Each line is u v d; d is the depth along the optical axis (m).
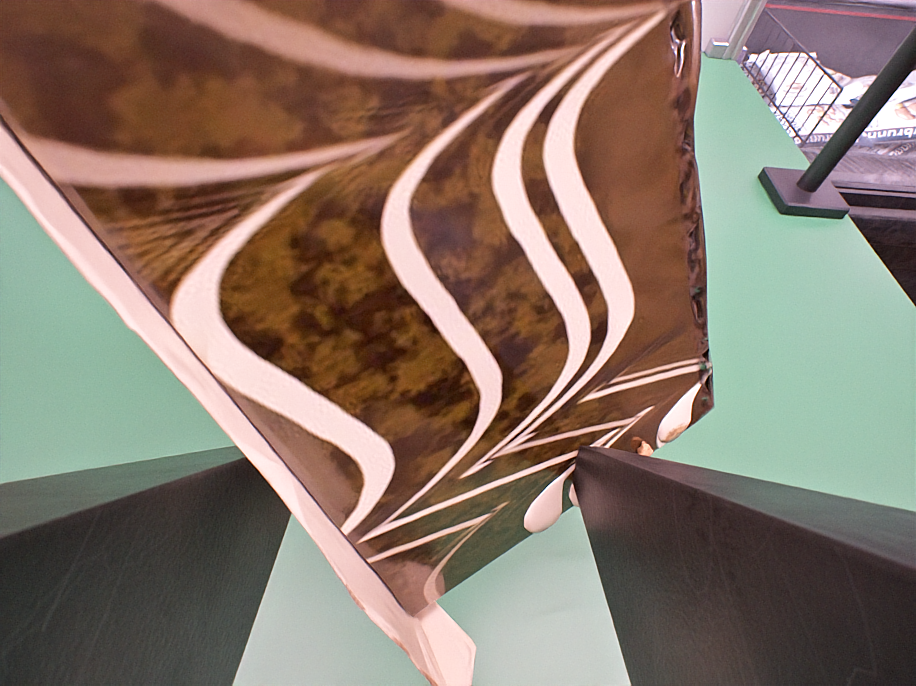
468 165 0.074
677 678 0.064
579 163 0.082
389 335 0.080
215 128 0.059
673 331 0.109
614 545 0.087
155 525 0.053
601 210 0.088
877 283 0.389
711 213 0.428
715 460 0.279
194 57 0.056
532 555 0.238
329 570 0.226
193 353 0.070
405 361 0.083
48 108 0.053
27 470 0.242
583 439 0.111
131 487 0.052
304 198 0.067
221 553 0.070
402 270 0.077
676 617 0.065
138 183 0.059
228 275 0.067
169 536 0.056
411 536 0.101
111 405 0.267
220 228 0.064
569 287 0.092
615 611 0.086
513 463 0.105
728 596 0.053
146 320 0.061
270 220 0.066
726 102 0.563
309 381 0.078
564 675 0.210
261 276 0.068
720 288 0.369
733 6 0.609
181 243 0.063
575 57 0.074
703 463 0.278
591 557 0.240
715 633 0.056
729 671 0.053
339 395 0.081
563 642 0.217
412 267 0.077
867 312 0.367
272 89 0.060
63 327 0.295
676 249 0.099
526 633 0.218
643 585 0.075
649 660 0.072
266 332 0.072
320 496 0.087
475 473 0.101
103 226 0.059
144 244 0.061
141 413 0.265
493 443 0.100
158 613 0.054
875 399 0.317
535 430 0.103
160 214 0.061
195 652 0.063
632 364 0.107
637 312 0.102
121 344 0.291
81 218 0.059
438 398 0.089
